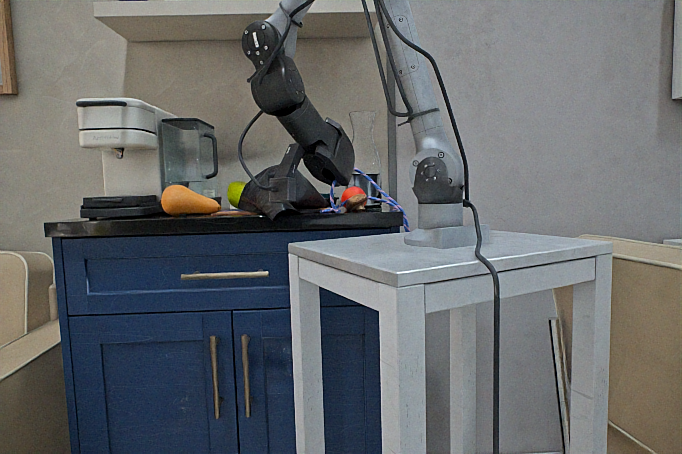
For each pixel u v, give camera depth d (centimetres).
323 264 62.6
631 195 140.5
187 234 93.2
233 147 134.9
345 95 134.6
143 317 93.5
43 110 132.0
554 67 136.0
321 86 134.2
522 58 135.4
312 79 133.9
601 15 135.1
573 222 140.6
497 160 138.0
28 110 131.9
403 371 47.7
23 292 118.0
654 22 135.8
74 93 131.9
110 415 95.9
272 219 88.2
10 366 97.1
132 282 93.4
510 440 146.6
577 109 137.4
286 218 91.5
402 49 65.3
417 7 133.0
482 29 134.2
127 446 96.6
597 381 64.3
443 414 144.9
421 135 65.6
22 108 131.8
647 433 80.2
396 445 48.7
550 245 62.0
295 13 70.7
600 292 63.1
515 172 138.5
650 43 136.3
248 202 102.7
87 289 92.8
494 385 50.2
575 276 60.6
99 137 94.6
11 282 117.8
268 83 73.2
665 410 74.7
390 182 137.1
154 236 92.1
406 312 47.4
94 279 93.1
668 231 141.9
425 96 65.1
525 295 142.2
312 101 134.5
